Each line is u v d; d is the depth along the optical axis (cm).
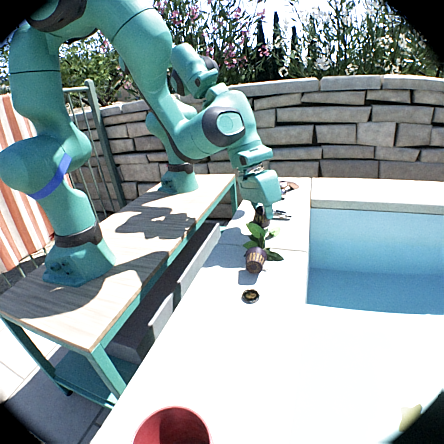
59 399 80.3
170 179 117.5
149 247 77.1
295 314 44.5
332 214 89.2
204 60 82.3
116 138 198.0
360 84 120.5
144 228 89.4
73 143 56.5
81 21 39.4
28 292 62.7
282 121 146.4
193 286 54.6
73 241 60.4
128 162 198.3
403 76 111.5
